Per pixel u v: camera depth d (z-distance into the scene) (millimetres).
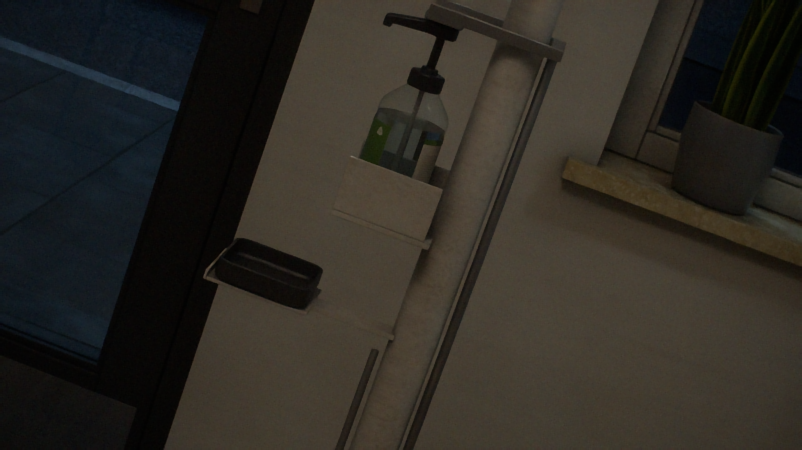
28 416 3113
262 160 2923
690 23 2981
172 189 3006
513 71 1801
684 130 2875
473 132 1823
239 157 2973
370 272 2938
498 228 2900
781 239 2816
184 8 2953
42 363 3093
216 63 2957
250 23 2938
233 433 3018
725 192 2837
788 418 2906
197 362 3001
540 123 2860
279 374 2989
